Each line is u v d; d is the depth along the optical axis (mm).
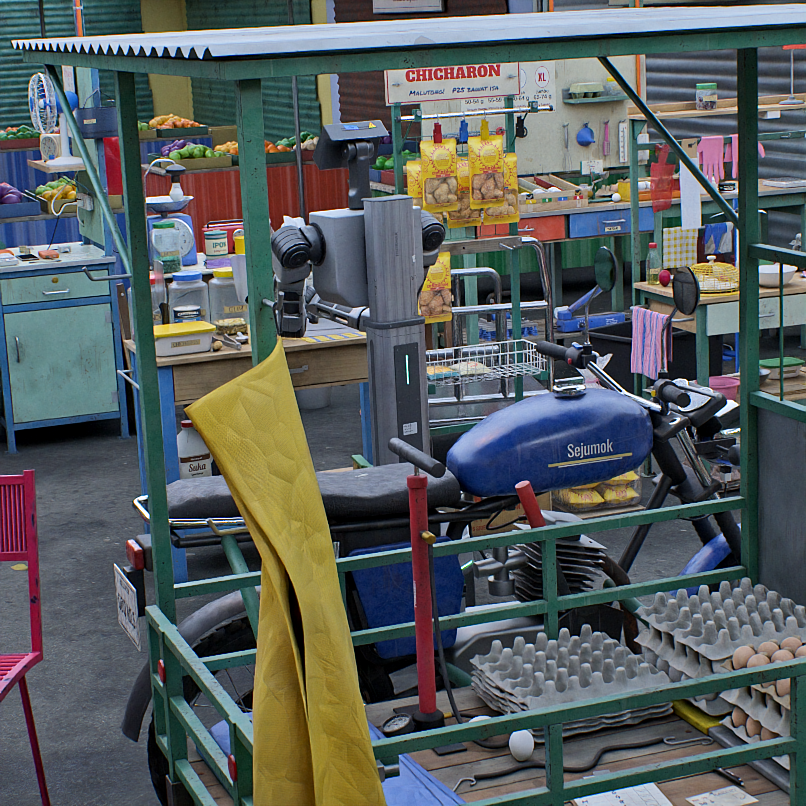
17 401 7789
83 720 4826
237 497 2400
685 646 3464
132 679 5106
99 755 4593
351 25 3774
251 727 2744
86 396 7891
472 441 3962
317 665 2455
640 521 3677
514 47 2514
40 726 4800
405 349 5217
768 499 3717
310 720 2442
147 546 3716
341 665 2461
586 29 2536
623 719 3364
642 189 8990
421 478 3298
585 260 11126
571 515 4129
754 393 3687
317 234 5237
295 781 2491
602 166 8811
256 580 3406
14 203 10091
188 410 2369
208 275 8029
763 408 3658
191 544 3686
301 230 5250
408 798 3072
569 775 3193
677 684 2832
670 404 4151
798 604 3657
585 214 8613
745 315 3670
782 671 2887
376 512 3798
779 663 2898
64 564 6208
